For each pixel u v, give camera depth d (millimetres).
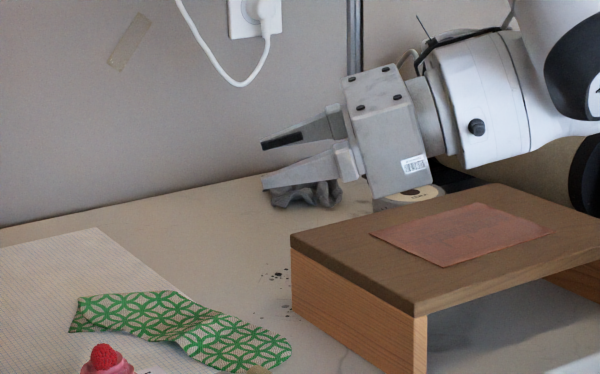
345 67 1540
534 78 672
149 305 1036
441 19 1620
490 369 917
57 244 1224
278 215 1308
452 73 683
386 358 904
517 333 983
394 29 1573
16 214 1311
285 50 1472
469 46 697
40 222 1300
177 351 957
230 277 1121
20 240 1241
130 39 1335
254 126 1476
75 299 1073
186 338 956
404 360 881
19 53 1260
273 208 1333
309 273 991
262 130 1486
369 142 676
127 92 1352
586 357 937
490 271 912
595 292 1041
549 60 610
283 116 1500
